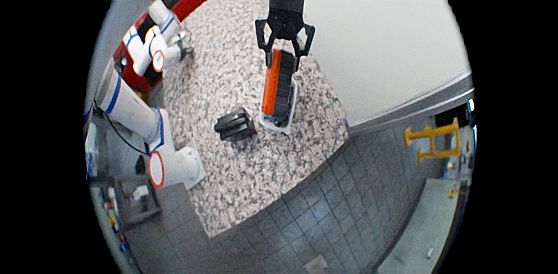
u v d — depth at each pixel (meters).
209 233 0.443
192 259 0.983
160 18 0.290
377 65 0.255
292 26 0.206
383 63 0.231
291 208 1.136
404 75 0.179
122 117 0.114
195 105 0.517
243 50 0.554
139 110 0.183
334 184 1.168
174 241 0.999
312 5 0.360
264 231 1.099
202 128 0.504
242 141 0.501
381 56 0.227
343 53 0.366
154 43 0.244
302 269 1.031
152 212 0.833
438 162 1.178
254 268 1.025
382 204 1.127
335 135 0.509
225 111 0.515
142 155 1.139
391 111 0.238
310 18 0.416
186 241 1.023
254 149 0.498
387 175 1.175
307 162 0.495
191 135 0.499
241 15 0.588
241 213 0.463
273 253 1.064
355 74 0.361
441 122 0.887
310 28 0.207
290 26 0.207
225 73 0.538
